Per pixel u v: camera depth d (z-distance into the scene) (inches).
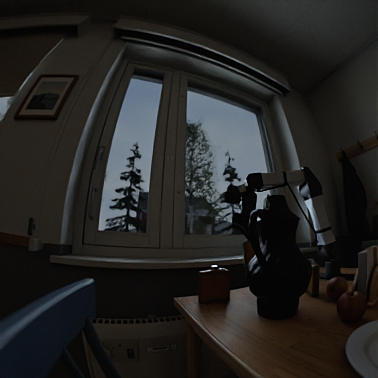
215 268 17.90
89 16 27.22
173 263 24.28
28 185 19.63
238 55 43.56
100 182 29.98
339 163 51.31
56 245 19.67
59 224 20.55
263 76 50.34
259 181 24.06
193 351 14.92
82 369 15.02
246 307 14.59
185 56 40.60
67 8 24.76
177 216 33.98
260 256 11.14
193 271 26.20
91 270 20.77
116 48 32.11
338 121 50.19
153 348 17.41
